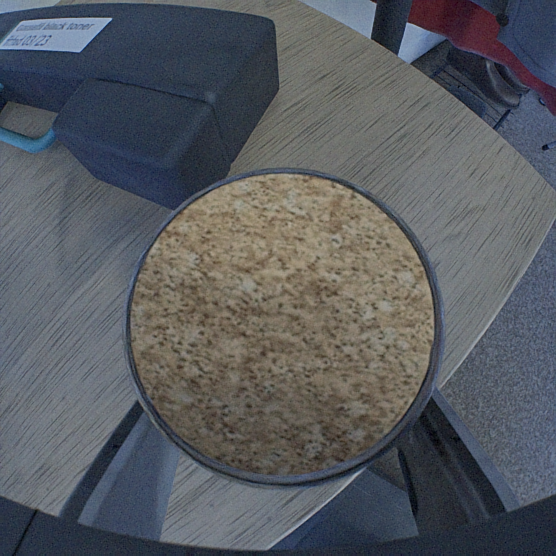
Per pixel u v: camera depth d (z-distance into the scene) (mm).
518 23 253
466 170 177
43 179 186
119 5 150
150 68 132
